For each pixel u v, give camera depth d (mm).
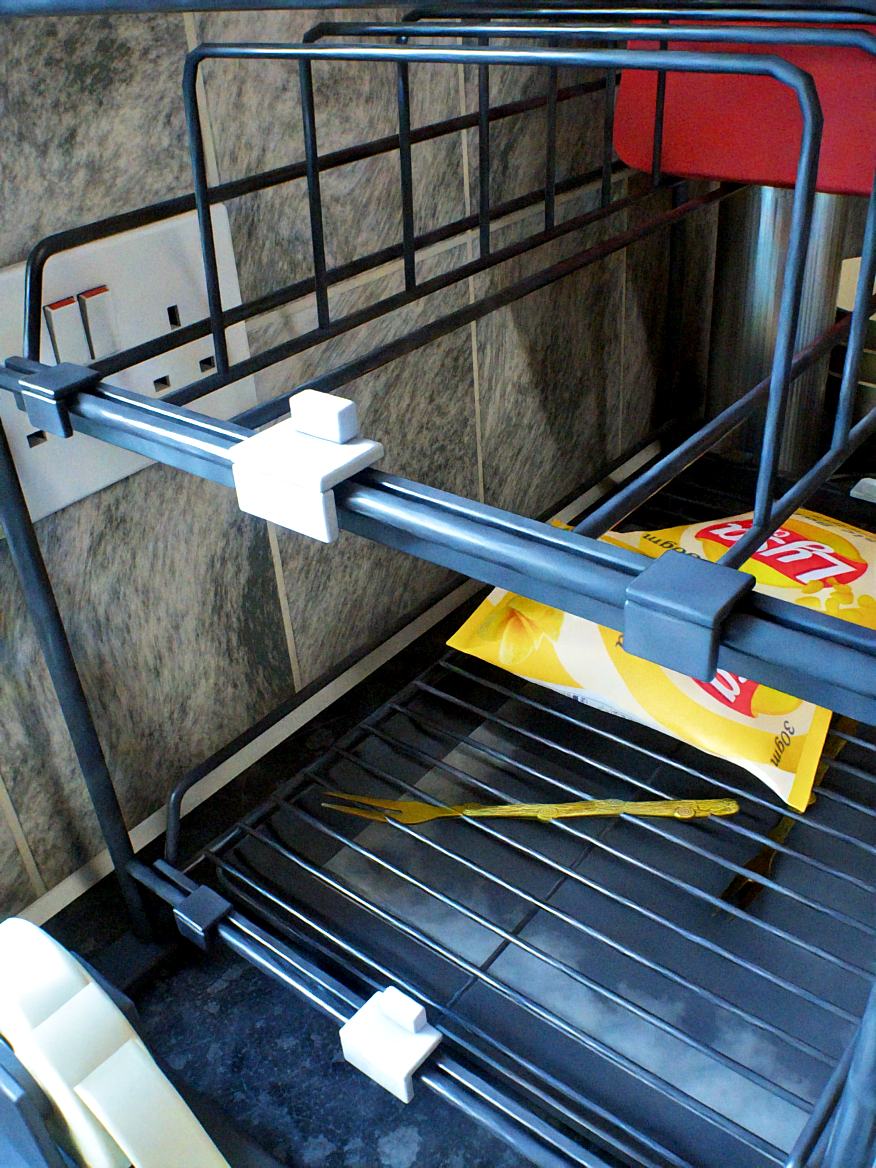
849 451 231
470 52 201
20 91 330
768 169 414
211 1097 365
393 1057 309
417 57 209
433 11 293
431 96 477
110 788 370
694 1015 377
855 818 451
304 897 435
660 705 416
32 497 368
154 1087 285
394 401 521
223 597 470
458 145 501
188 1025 390
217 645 476
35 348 284
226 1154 331
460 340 548
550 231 391
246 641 490
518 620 435
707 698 415
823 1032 367
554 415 643
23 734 406
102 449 385
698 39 212
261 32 394
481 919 368
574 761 493
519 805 411
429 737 514
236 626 482
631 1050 367
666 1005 382
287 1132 352
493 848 451
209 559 456
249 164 409
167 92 371
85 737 354
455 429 568
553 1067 364
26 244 348
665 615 163
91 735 356
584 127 577
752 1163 330
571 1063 365
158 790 474
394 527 200
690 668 164
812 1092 349
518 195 549
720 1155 333
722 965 394
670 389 627
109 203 367
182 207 307
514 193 546
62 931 430
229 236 401
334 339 476
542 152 554
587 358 653
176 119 378
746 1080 355
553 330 614
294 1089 366
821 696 164
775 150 411
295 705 418
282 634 509
